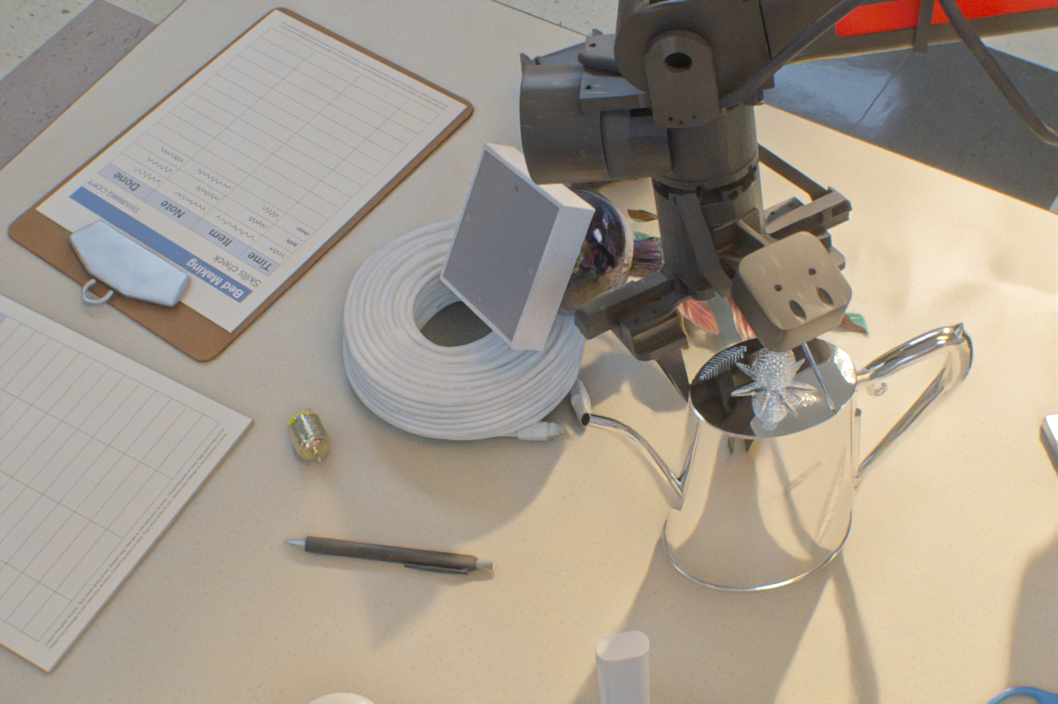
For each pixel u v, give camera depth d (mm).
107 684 923
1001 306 1054
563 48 1238
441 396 972
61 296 1111
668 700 895
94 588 959
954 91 2208
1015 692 879
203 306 1092
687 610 929
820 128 1166
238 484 1004
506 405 978
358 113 1200
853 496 970
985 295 1060
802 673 900
